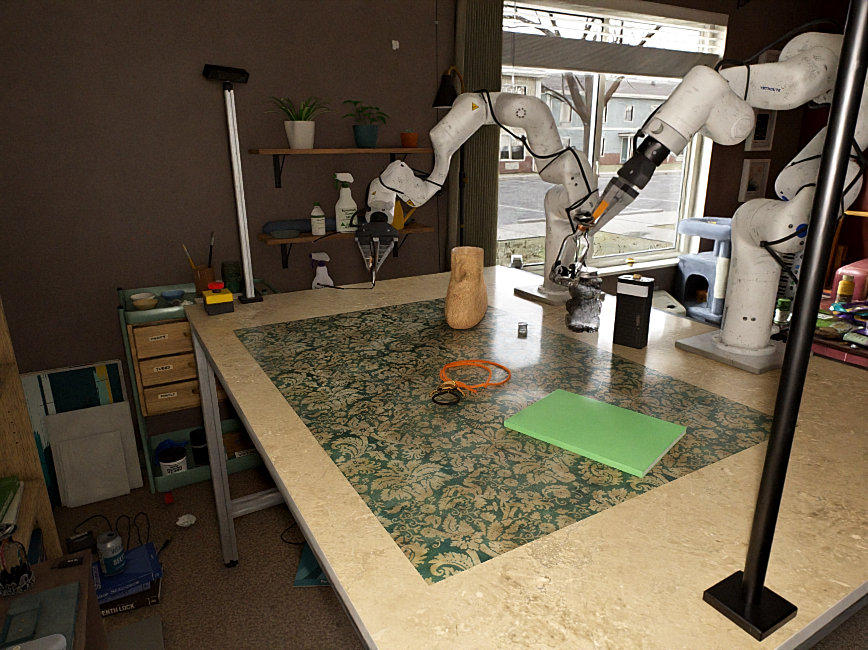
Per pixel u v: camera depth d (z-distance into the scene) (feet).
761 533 1.698
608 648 1.667
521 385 3.504
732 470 2.579
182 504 7.170
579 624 1.751
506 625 1.749
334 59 7.892
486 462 2.649
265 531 6.656
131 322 6.267
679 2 10.621
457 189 9.078
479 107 4.793
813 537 2.135
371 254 4.597
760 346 3.897
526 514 2.272
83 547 6.224
